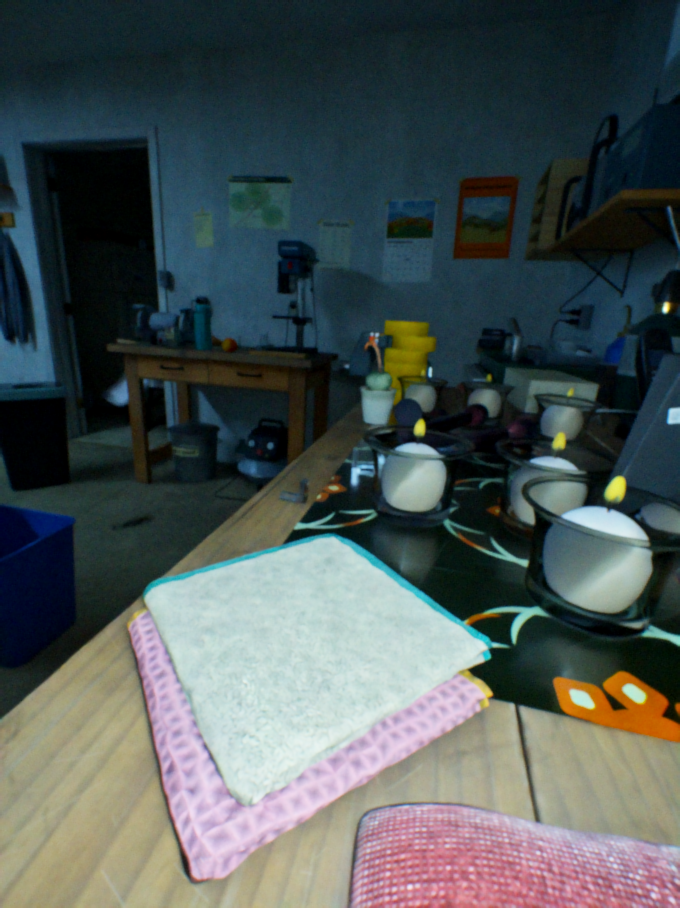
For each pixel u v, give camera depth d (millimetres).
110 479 2695
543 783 141
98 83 2580
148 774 137
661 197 932
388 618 185
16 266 3028
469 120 2194
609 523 211
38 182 2923
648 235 1271
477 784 140
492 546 291
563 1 1900
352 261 2519
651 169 948
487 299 2405
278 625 177
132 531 2079
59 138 2720
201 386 2985
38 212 2956
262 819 117
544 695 174
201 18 2143
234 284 2726
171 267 2794
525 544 296
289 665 158
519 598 236
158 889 110
